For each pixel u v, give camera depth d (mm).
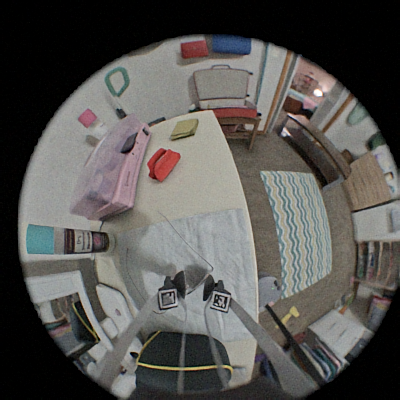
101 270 165
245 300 135
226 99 478
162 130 201
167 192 168
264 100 464
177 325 136
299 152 938
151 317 141
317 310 647
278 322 400
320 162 731
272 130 1020
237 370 90
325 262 739
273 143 981
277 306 754
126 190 136
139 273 154
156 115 557
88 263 165
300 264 786
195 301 141
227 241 149
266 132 1017
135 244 161
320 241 783
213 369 54
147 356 60
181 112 641
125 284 154
